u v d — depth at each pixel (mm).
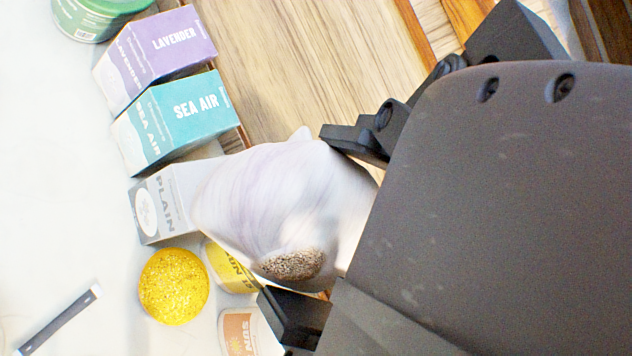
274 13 431
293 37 428
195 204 151
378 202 108
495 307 60
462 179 78
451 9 315
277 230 145
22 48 410
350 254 161
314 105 443
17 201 383
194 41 426
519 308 56
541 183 61
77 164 431
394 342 72
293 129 472
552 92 69
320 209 152
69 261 405
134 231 456
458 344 63
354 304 95
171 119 394
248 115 505
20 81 404
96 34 441
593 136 56
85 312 403
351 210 156
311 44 419
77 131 437
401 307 80
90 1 383
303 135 193
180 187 386
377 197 110
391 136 130
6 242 367
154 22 402
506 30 110
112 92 445
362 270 101
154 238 431
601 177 52
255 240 147
